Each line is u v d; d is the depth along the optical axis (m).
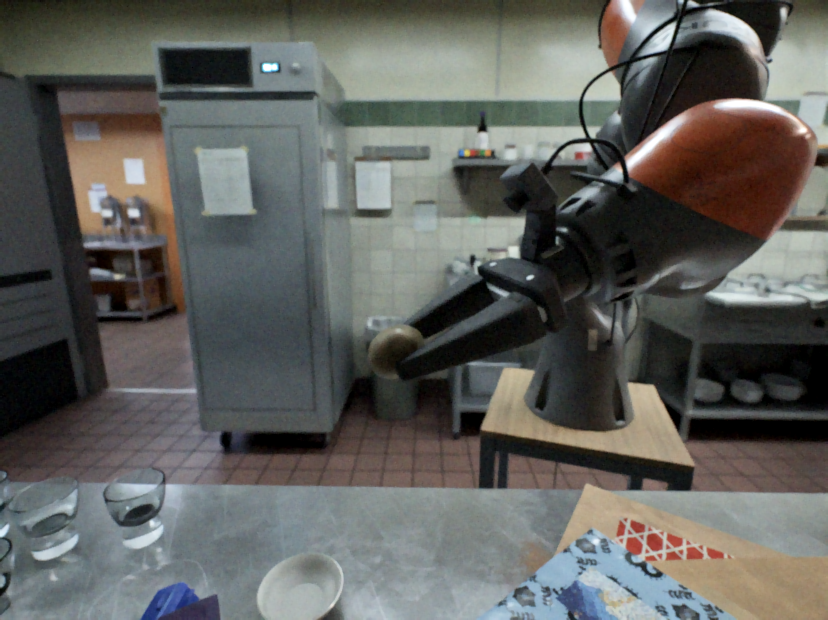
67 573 0.459
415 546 0.497
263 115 1.821
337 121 2.247
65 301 2.740
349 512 0.553
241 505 0.566
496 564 0.472
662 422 0.889
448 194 2.606
